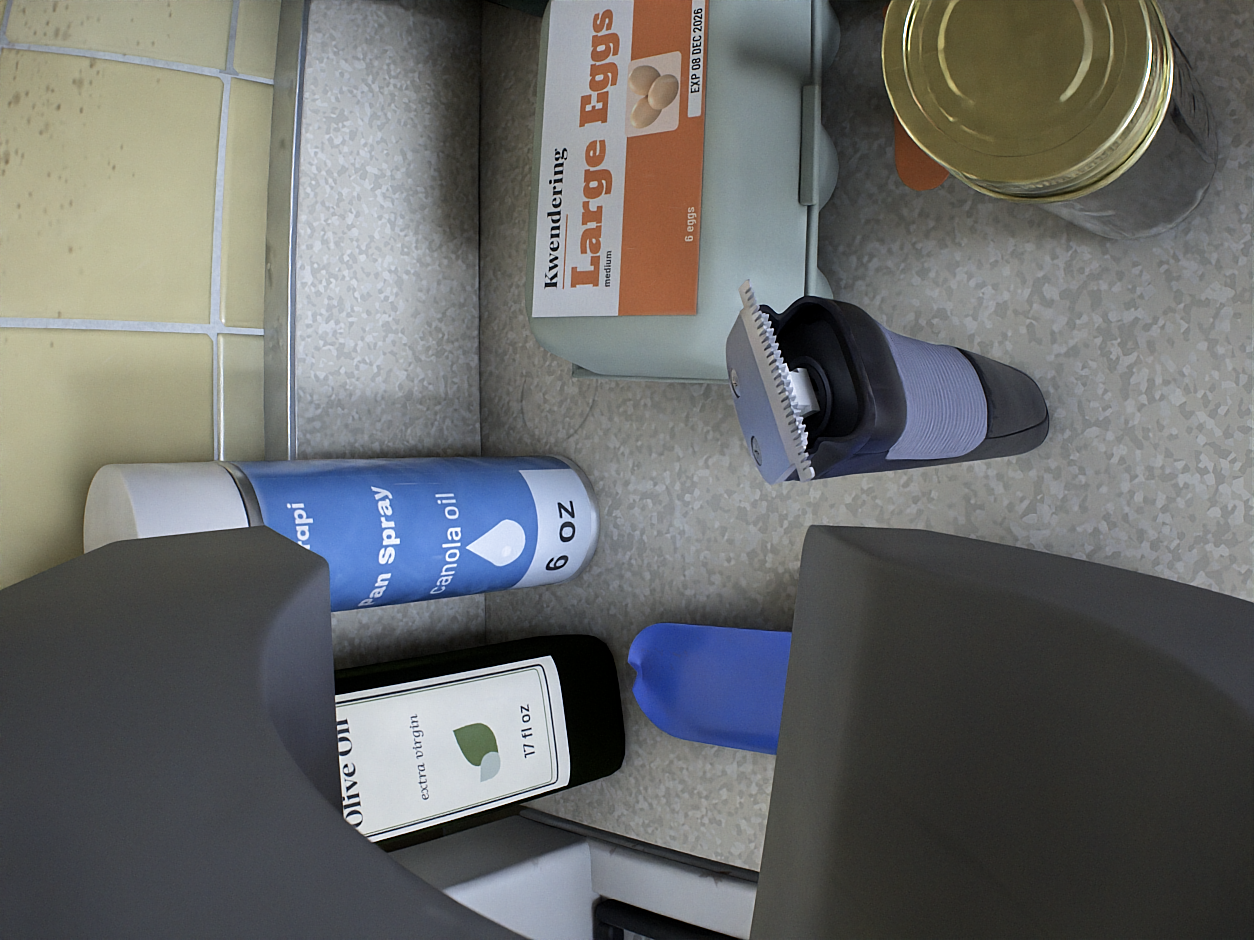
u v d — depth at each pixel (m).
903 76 0.240
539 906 0.448
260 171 0.428
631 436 0.437
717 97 0.318
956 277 0.341
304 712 0.061
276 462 0.360
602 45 0.347
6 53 0.334
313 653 0.064
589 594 0.454
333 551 0.353
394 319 0.460
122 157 0.379
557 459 0.456
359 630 0.446
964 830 0.068
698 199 0.322
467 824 0.514
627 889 0.458
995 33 0.225
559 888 0.457
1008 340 0.330
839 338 0.212
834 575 0.089
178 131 0.397
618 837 0.479
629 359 0.357
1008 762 0.064
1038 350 0.323
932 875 0.071
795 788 0.099
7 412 0.347
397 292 0.461
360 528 0.362
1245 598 0.278
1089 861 0.055
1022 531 0.328
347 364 0.442
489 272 0.493
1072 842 0.057
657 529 0.429
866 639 0.078
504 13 0.485
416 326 0.469
